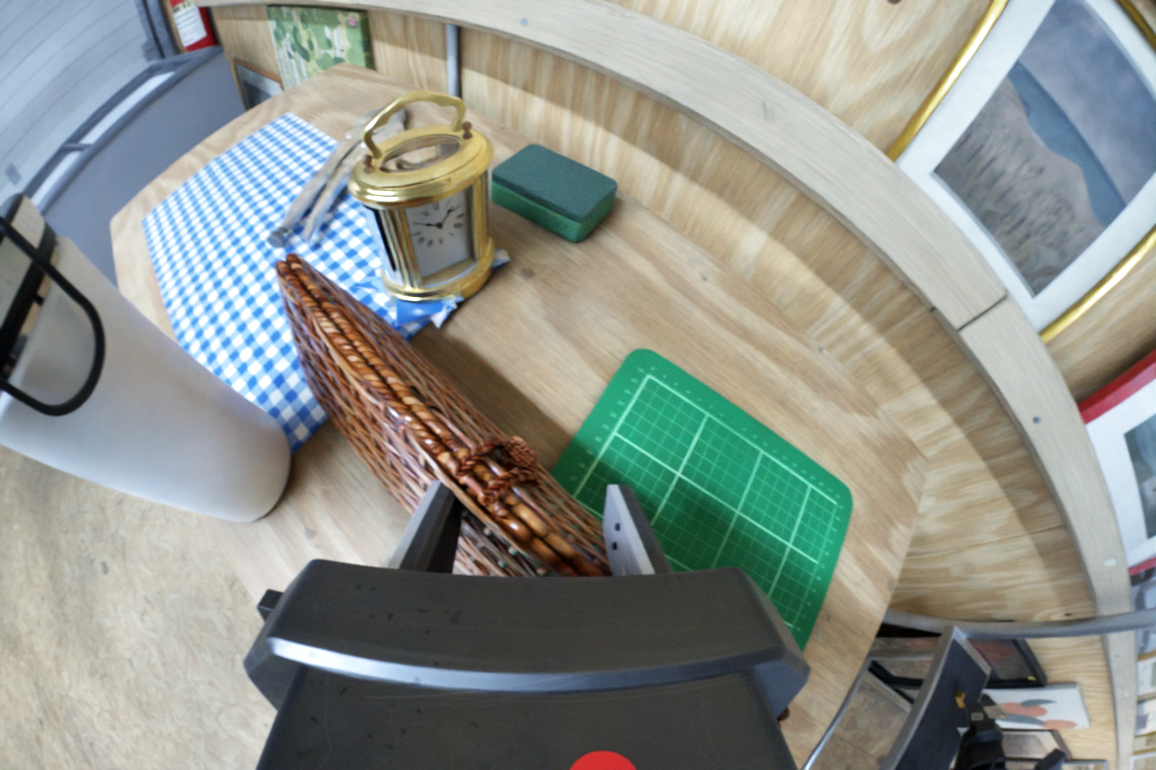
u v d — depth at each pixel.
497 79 0.423
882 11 0.137
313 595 0.057
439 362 0.256
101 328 0.061
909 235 0.201
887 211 0.203
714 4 0.217
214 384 0.142
